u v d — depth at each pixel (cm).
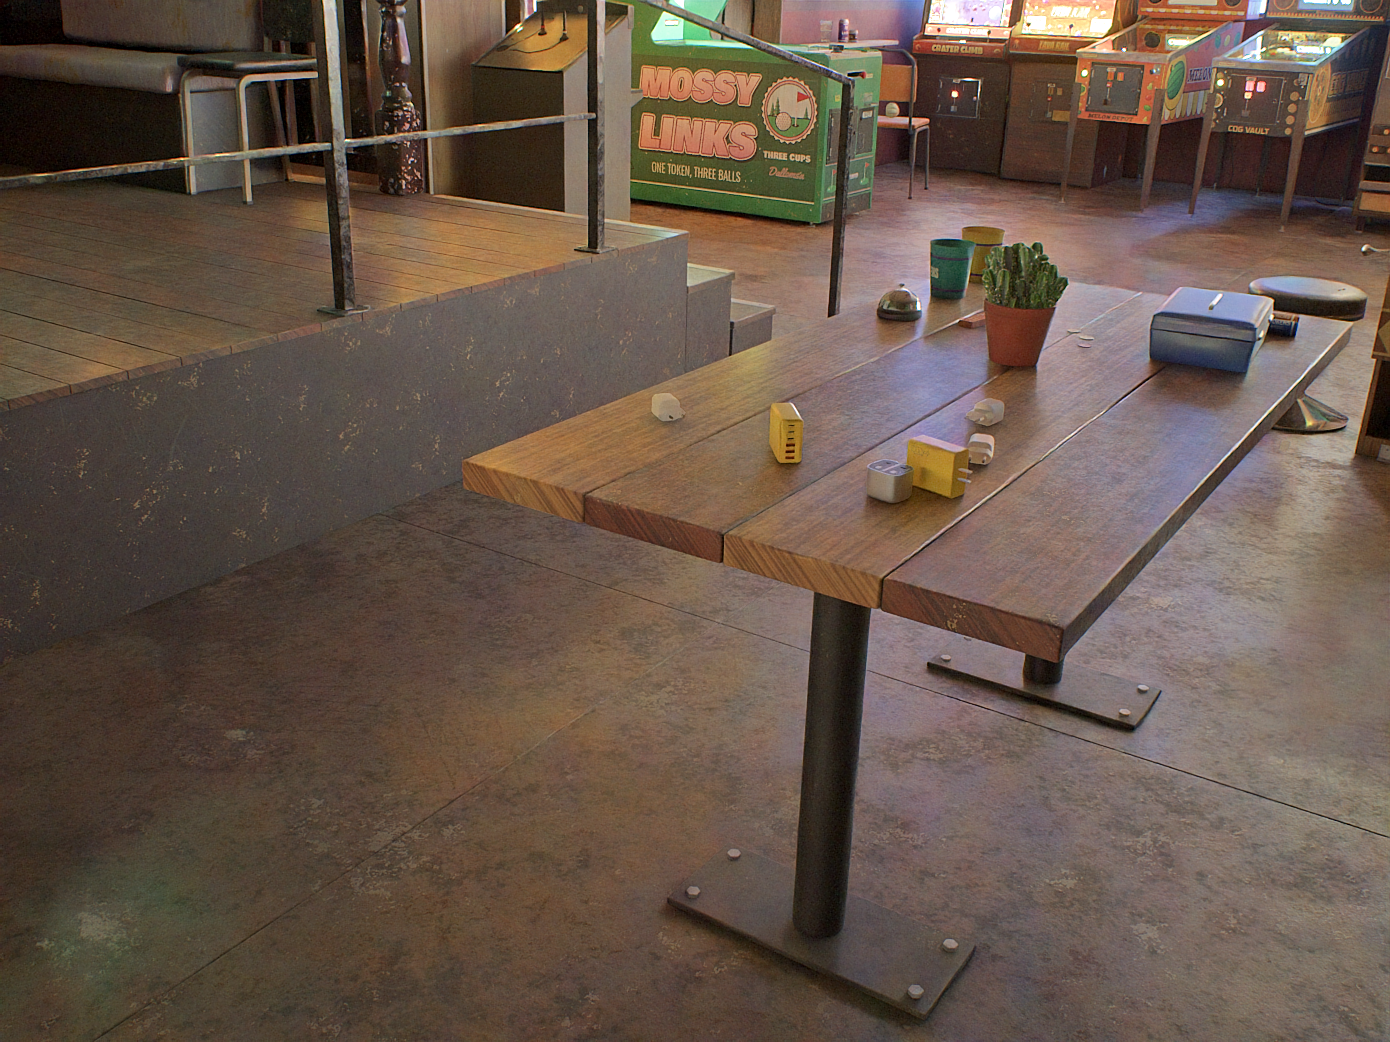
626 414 193.1
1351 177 908.4
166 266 379.4
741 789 240.9
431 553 333.3
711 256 683.4
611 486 166.3
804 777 195.4
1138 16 932.6
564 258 402.7
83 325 317.2
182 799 233.9
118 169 275.3
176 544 305.4
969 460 173.7
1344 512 374.4
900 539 153.0
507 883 214.8
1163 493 168.8
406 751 249.8
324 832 226.1
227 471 312.6
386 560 328.8
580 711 264.7
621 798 237.4
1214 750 257.1
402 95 489.4
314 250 404.9
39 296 343.0
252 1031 183.9
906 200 866.4
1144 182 836.0
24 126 535.8
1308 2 845.7
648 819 231.8
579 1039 184.0
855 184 785.8
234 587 312.6
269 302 342.8
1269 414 202.8
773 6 856.9
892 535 154.1
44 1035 182.3
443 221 454.8
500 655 285.2
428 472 369.6
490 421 386.3
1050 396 206.5
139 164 279.2
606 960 198.7
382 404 349.0
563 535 345.8
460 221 455.6
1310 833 232.7
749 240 726.0
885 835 229.2
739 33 449.6
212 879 213.9
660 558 333.9
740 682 277.0
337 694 268.5
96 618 292.4
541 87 551.8
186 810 230.9
